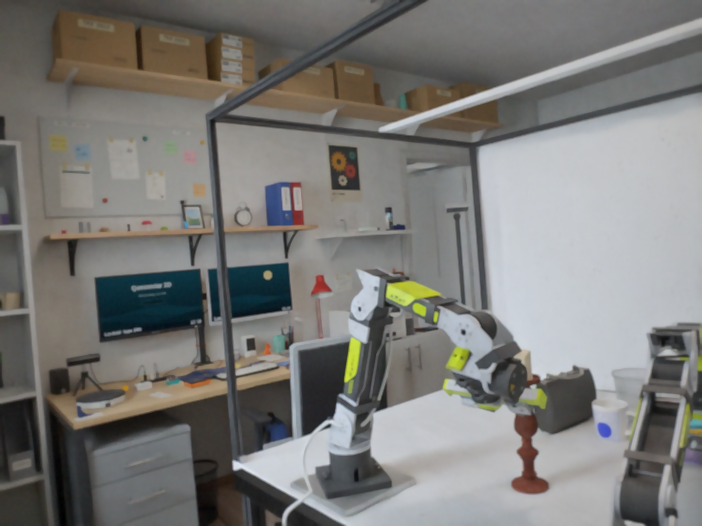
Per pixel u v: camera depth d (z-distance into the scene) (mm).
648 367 873
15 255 2482
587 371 1456
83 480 2029
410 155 4172
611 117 1636
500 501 1032
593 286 1717
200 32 3132
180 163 3011
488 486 1101
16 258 2484
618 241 1648
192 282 2883
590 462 1175
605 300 1693
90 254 2708
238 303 3047
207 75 3097
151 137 2915
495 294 2017
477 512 997
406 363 3442
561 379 1389
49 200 2589
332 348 2062
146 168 2891
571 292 1770
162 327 2771
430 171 9207
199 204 3072
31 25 2579
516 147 1900
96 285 2580
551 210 1813
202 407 3044
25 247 2260
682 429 762
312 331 3540
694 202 1473
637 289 1607
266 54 3408
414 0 779
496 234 1991
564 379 1394
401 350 3419
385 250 3975
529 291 1897
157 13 2878
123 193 2810
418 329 3763
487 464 1211
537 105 5348
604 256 1686
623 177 1619
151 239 2905
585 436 1330
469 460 1242
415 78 4262
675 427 806
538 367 1886
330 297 3645
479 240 2018
